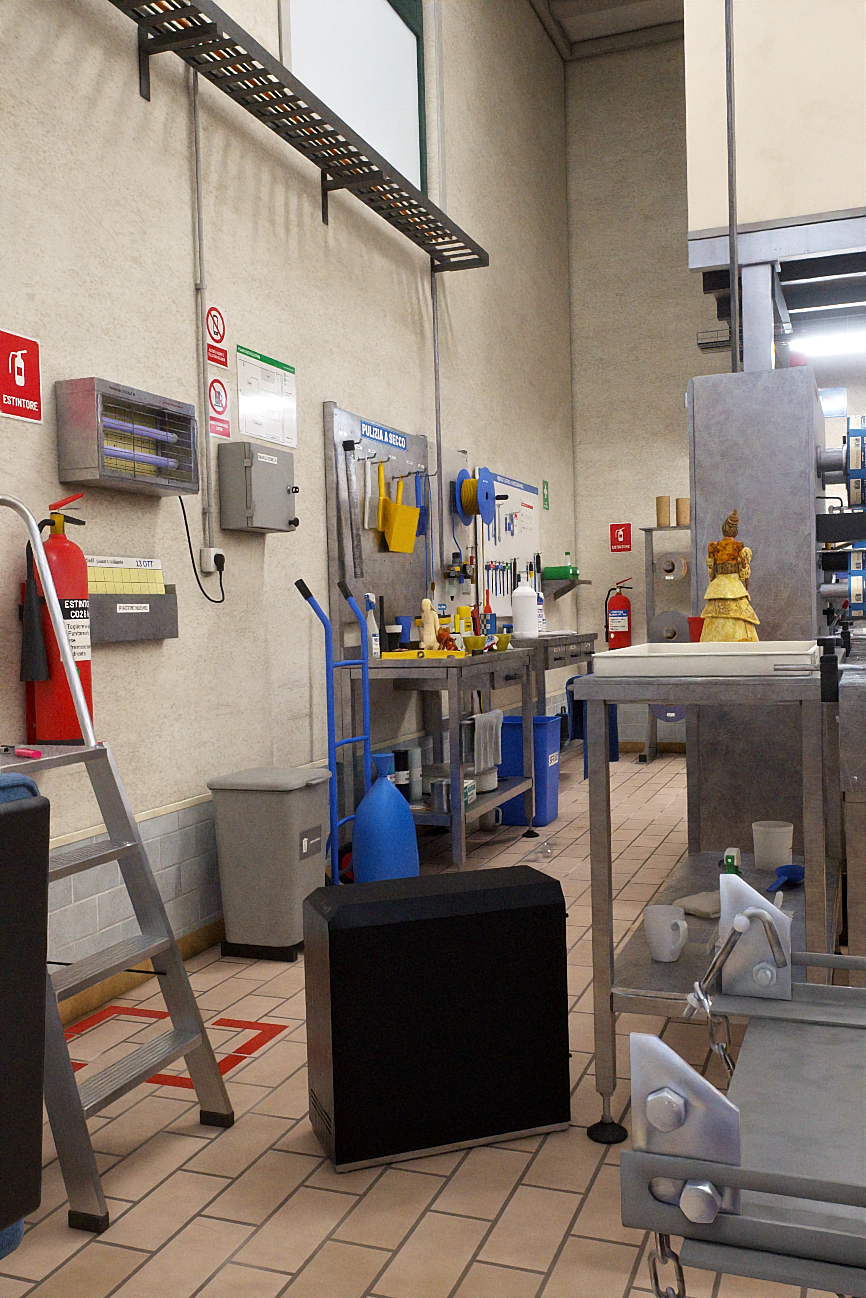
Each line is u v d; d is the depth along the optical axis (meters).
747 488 3.811
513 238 6.922
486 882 2.290
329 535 4.461
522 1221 1.949
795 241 5.190
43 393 2.934
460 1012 2.197
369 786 4.245
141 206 3.345
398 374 5.178
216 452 3.713
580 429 8.239
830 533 3.810
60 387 2.969
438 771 4.873
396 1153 2.161
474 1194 2.044
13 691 2.815
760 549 3.805
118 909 3.186
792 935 2.543
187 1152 2.236
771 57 5.193
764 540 3.799
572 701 2.461
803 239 5.177
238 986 3.234
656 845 4.981
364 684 4.230
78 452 2.958
